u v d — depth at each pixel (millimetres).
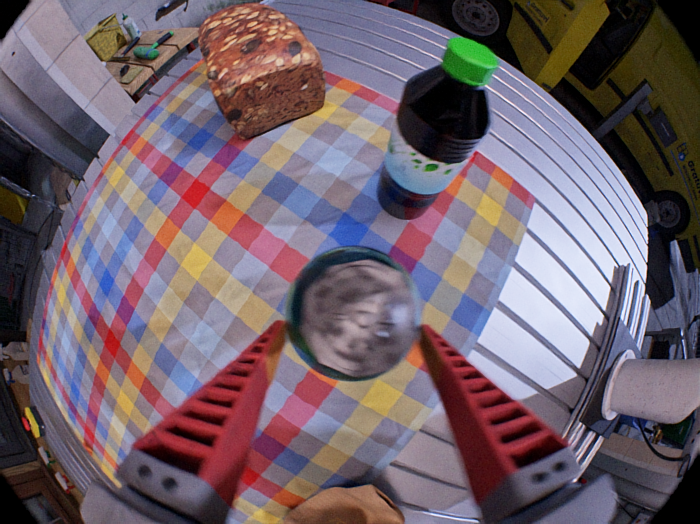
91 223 284
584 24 359
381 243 279
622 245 289
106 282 266
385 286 79
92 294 262
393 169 199
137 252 275
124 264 272
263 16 207
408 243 279
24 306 1061
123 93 452
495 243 280
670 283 1150
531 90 348
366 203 287
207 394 75
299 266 273
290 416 242
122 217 285
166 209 286
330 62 338
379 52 345
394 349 76
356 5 391
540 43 748
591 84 1064
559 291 269
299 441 236
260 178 293
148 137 313
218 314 262
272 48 198
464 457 65
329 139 304
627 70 537
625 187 313
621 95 784
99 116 420
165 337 255
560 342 255
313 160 298
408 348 77
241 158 299
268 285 269
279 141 304
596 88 986
